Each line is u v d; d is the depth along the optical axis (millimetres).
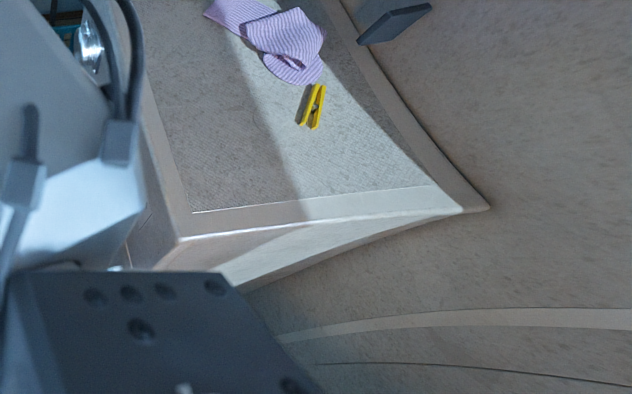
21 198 153
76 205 186
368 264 765
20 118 191
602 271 566
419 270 693
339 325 846
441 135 641
